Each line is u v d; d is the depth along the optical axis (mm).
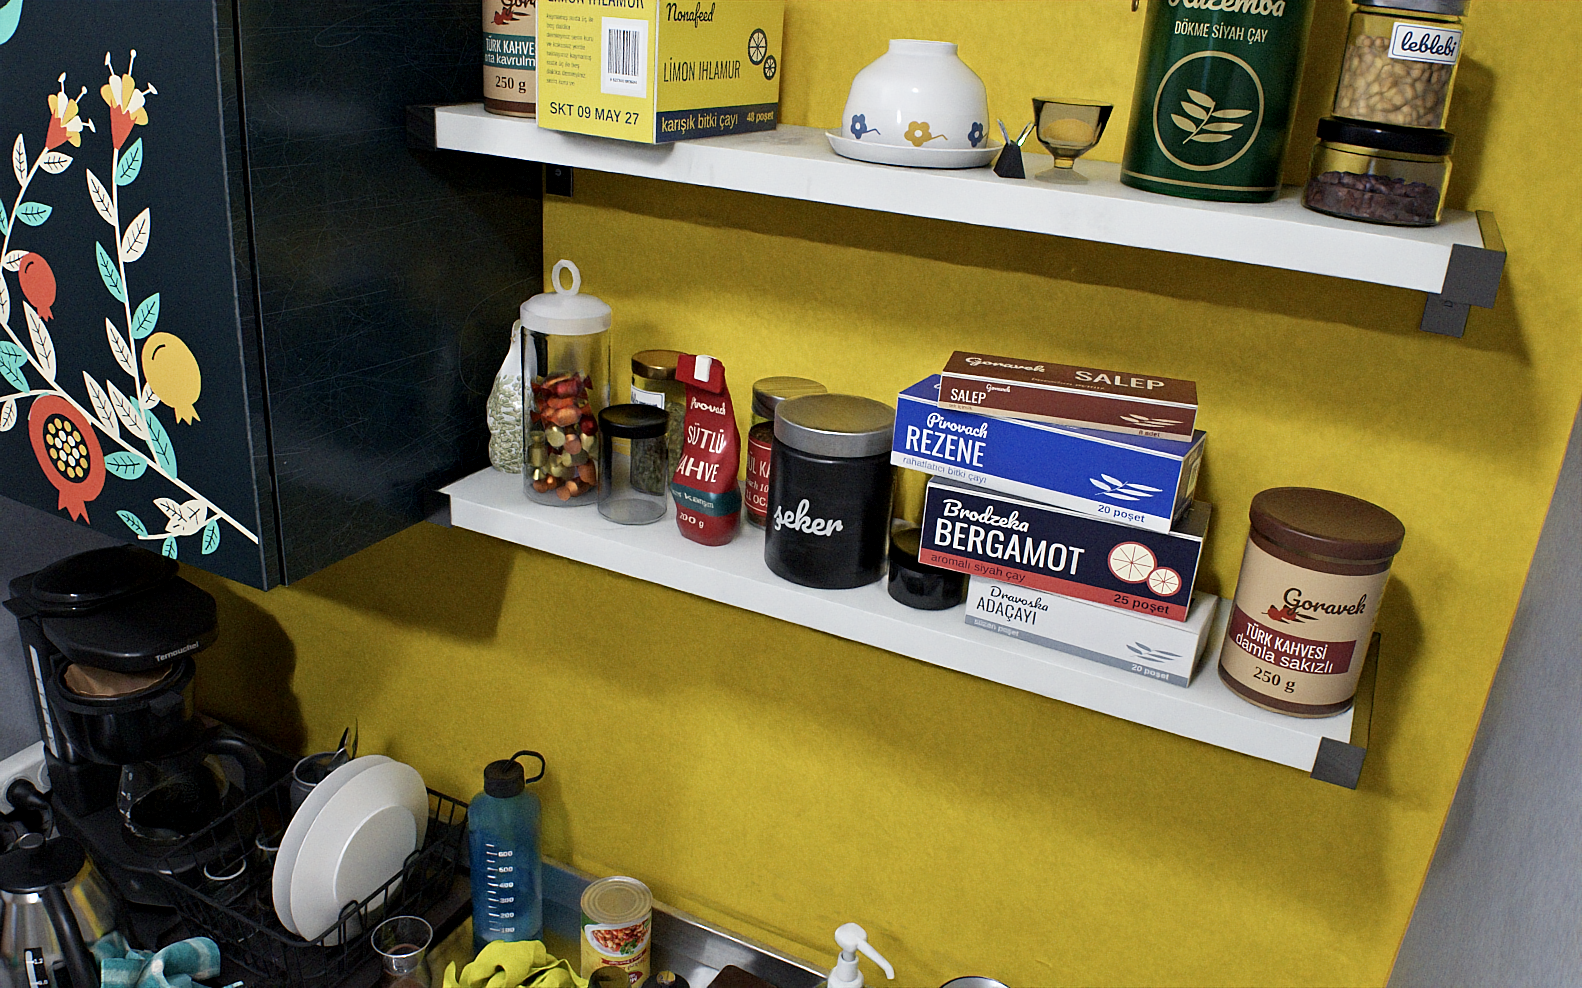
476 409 1188
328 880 1284
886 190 852
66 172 951
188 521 1018
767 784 1322
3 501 1464
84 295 987
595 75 895
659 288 1182
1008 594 935
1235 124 780
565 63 906
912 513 1140
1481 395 899
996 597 941
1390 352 918
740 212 1119
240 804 1517
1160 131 802
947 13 982
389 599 1490
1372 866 1052
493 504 1117
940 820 1238
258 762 1439
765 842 1350
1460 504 930
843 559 989
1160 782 1117
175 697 1290
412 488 1132
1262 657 861
